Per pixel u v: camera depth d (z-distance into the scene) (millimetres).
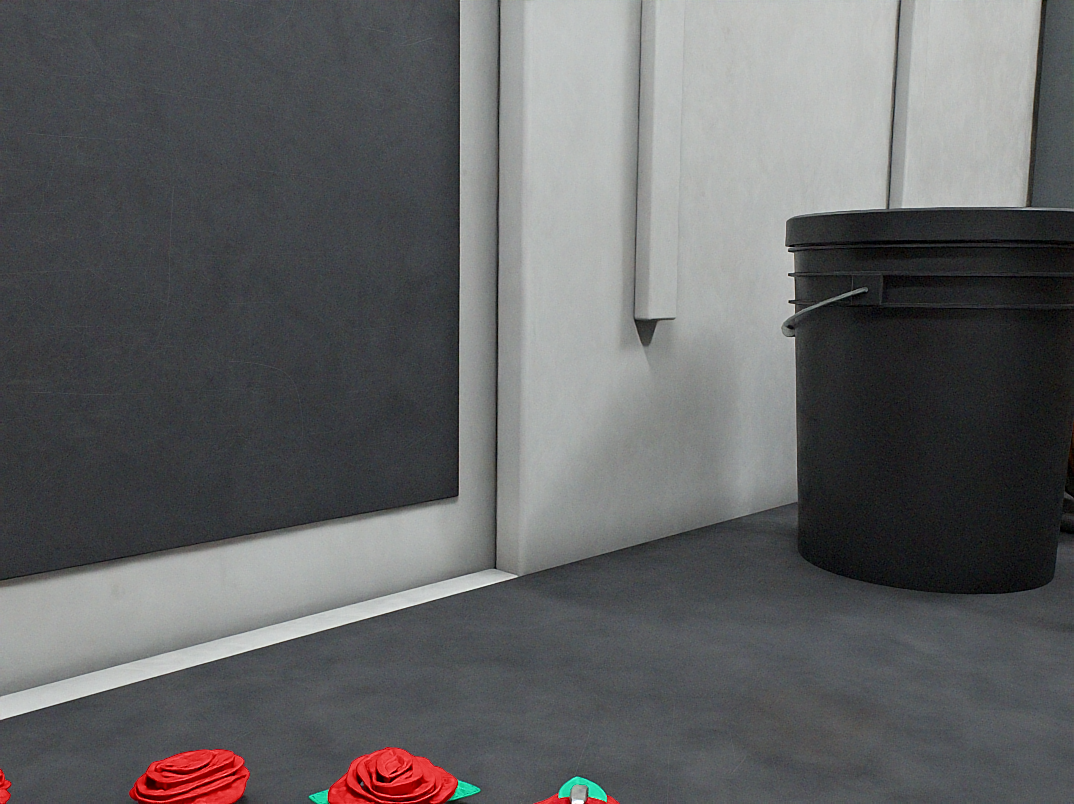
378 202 963
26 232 747
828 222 1038
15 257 743
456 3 1009
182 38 817
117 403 804
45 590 783
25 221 746
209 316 852
